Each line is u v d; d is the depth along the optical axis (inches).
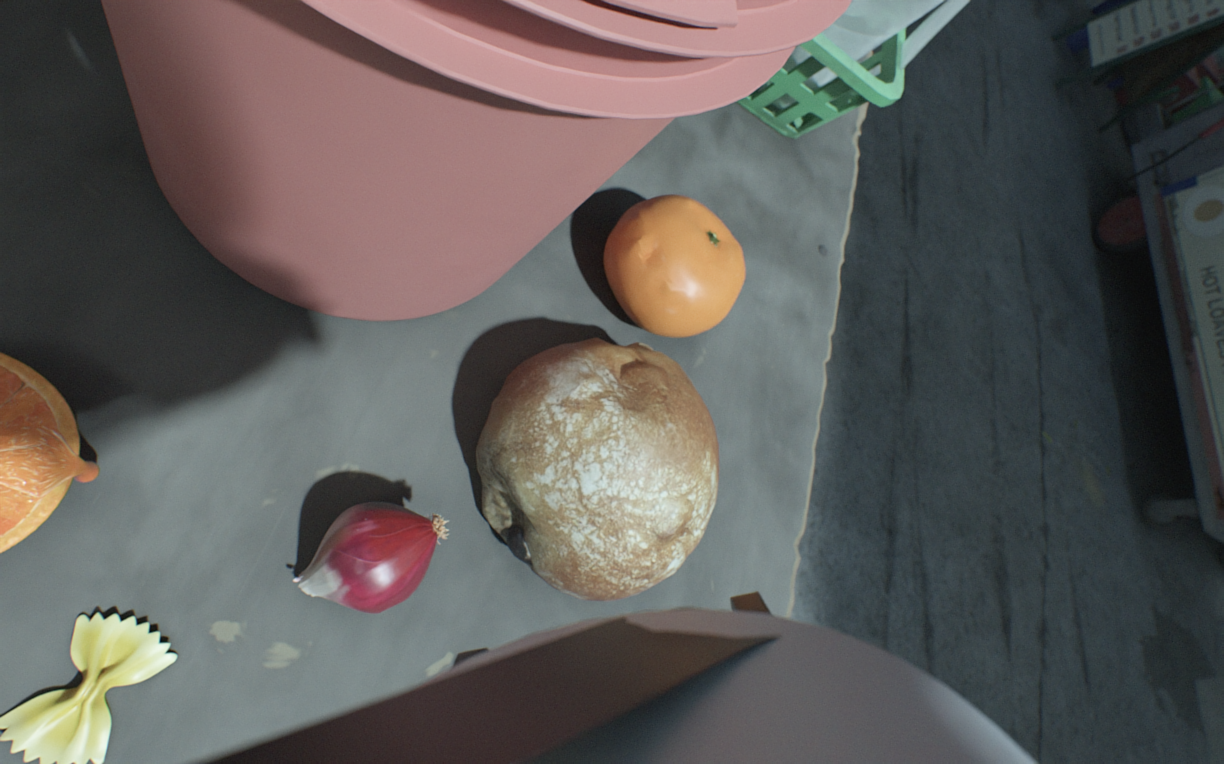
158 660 7.28
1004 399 75.88
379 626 8.57
